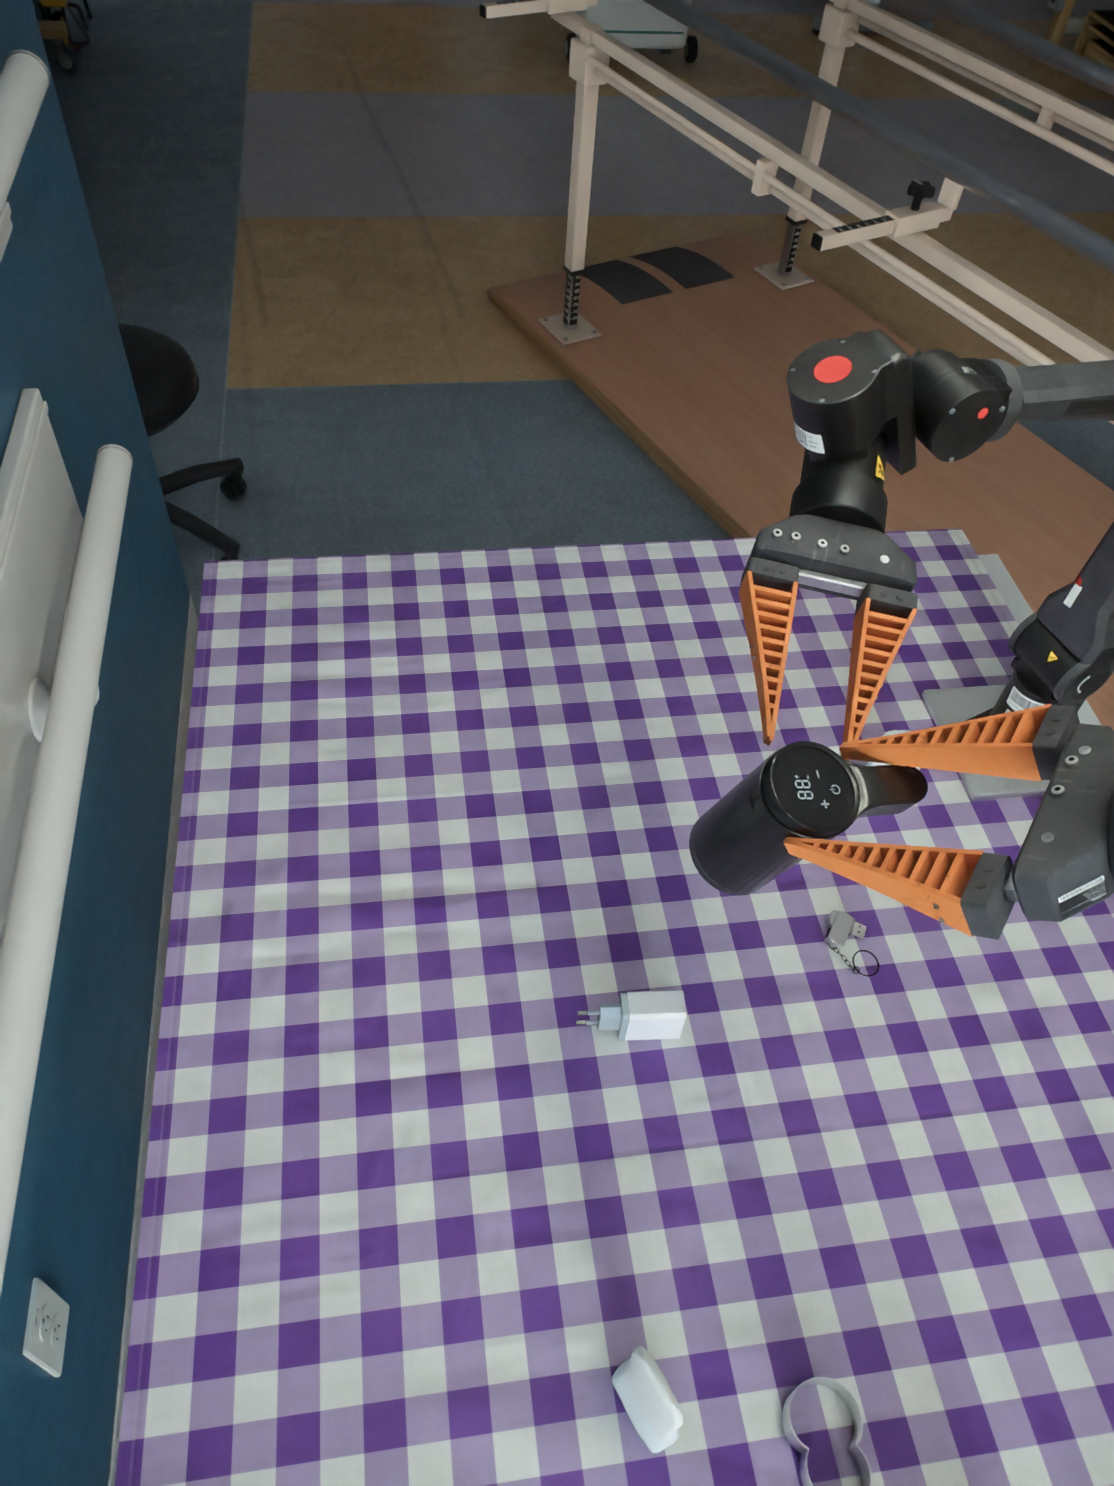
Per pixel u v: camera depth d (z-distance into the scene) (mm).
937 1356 796
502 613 1274
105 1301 1337
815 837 594
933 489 2768
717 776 1136
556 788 1112
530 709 1180
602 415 2978
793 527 706
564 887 1036
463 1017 944
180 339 3088
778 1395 774
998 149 4360
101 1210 1349
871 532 709
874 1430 764
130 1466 723
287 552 2533
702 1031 949
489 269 3465
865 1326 806
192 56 4452
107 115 4029
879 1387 781
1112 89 2279
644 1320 799
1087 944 1032
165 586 2035
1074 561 2616
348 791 1093
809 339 3211
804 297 3373
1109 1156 901
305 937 984
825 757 612
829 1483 742
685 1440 752
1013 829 1115
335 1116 881
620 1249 830
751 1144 888
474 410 2954
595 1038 939
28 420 1249
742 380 3044
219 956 966
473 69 4560
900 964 1005
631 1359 729
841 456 719
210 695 1164
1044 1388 787
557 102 4387
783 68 2195
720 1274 823
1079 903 495
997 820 1122
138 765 1716
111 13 4706
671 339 3162
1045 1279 835
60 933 1274
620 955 993
